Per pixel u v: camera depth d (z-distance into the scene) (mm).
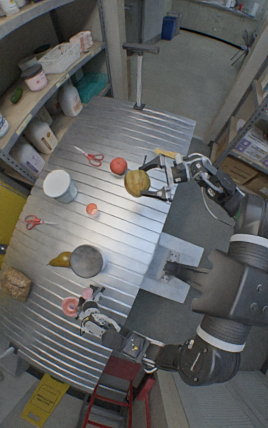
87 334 631
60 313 649
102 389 1146
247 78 745
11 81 692
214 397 741
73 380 577
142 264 705
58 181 640
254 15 1522
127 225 727
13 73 664
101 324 441
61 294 667
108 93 1410
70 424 696
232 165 1243
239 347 197
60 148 812
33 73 549
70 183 647
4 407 575
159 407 657
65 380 570
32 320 639
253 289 200
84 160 793
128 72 1442
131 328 1296
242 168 1213
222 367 188
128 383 1167
